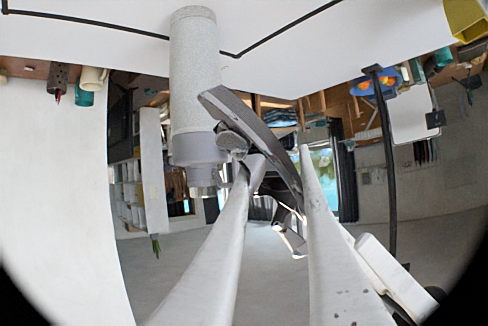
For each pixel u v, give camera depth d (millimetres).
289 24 435
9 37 298
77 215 778
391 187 588
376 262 77
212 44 354
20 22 276
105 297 723
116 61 495
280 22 428
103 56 463
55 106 819
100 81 698
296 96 904
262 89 792
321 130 5480
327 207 77
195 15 352
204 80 331
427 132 1214
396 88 1284
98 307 682
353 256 57
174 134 323
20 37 313
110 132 1704
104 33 385
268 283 2682
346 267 54
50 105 804
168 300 51
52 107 809
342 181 4989
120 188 4431
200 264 63
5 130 643
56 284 605
